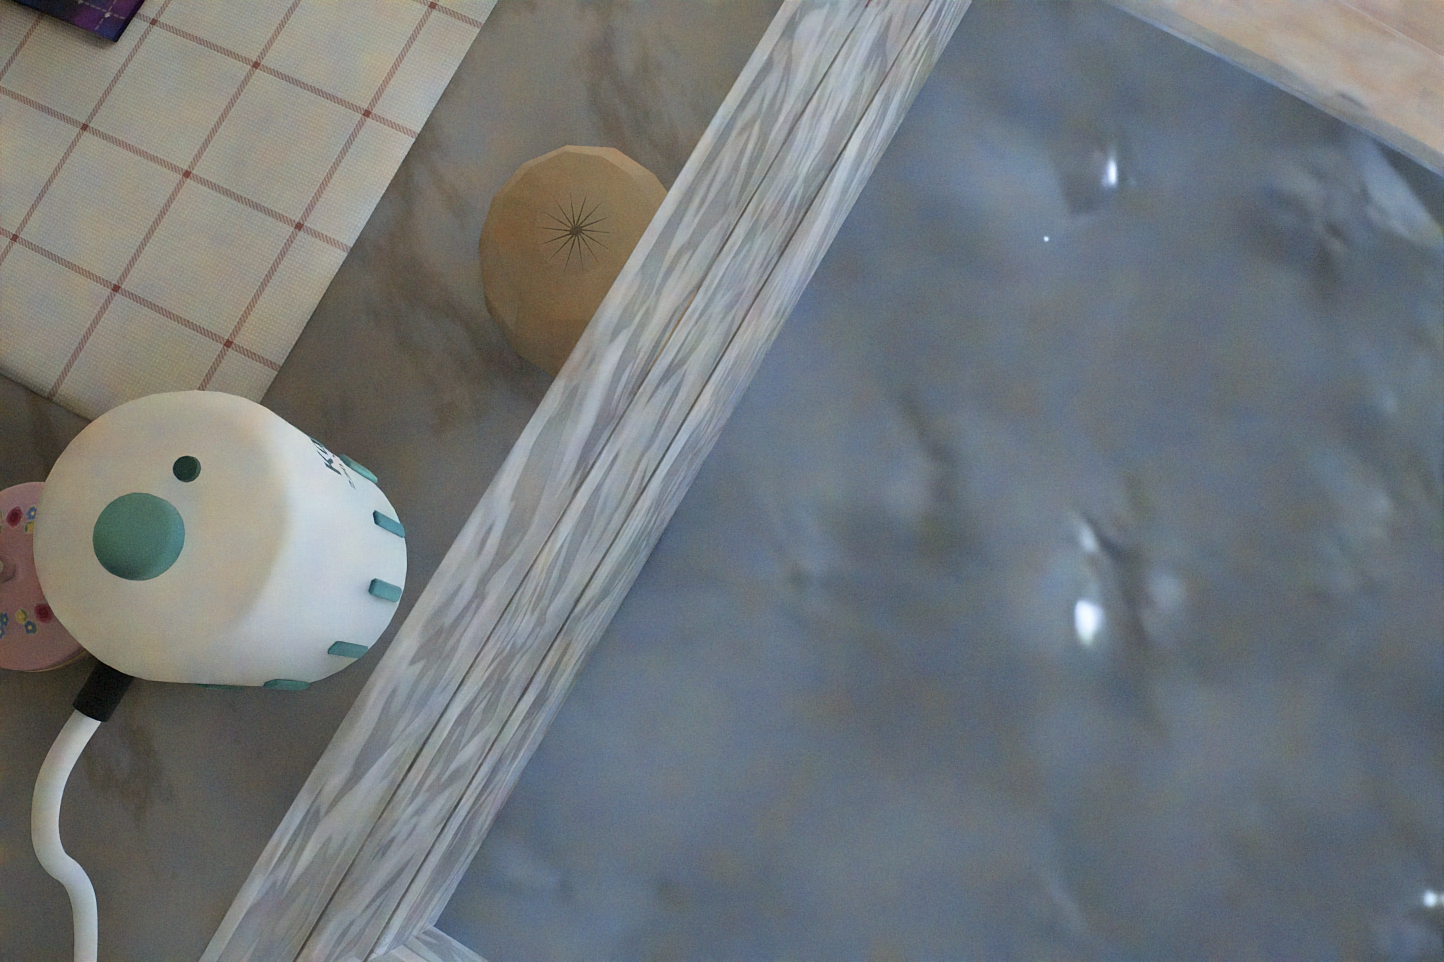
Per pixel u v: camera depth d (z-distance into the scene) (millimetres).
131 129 382
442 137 376
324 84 382
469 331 363
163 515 244
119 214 376
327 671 309
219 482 250
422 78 380
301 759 339
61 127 383
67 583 248
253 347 364
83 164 380
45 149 382
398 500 353
